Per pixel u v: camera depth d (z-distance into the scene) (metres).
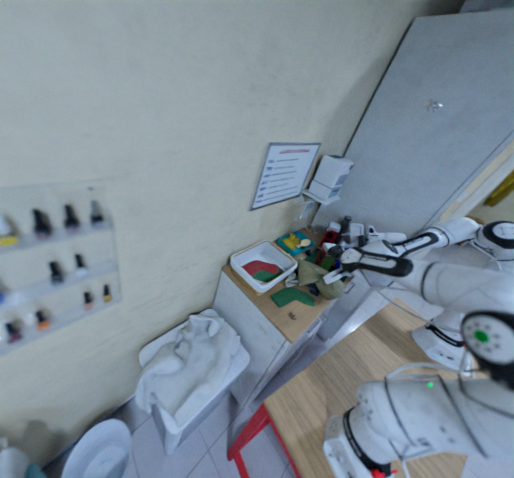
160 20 0.435
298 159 1.055
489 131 0.966
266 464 1.182
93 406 1.042
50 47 0.362
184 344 0.992
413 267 0.574
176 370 0.901
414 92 1.105
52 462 1.049
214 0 0.479
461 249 3.896
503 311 0.393
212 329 1.068
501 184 3.655
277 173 0.997
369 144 1.290
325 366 0.939
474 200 2.381
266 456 1.205
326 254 1.118
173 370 0.892
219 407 1.330
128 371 1.086
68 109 0.414
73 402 0.921
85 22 0.373
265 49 0.625
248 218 1.061
